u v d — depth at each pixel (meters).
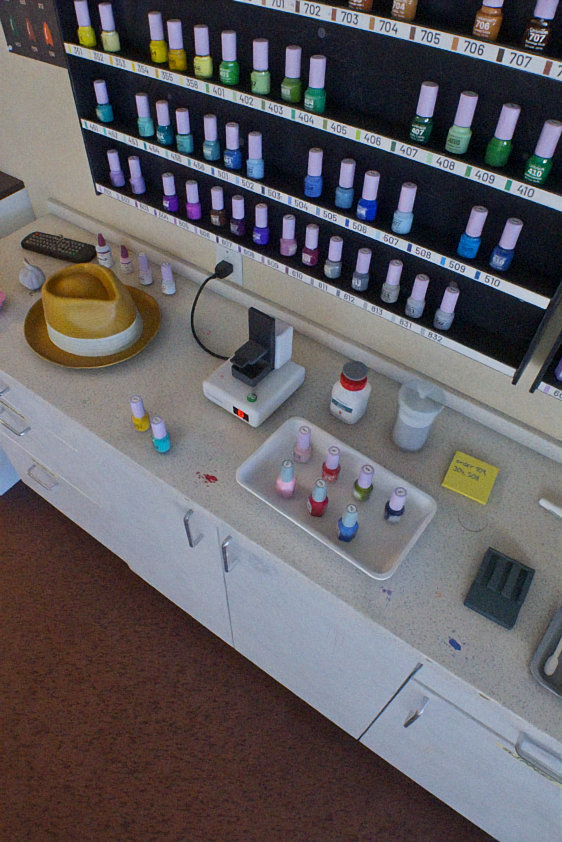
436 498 0.909
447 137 0.695
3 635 1.616
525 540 0.864
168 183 1.033
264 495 0.864
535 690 0.723
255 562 0.975
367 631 0.877
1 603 1.677
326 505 0.862
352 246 0.940
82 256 1.276
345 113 0.776
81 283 1.062
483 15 0.575
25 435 1.393
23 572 1.743
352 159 0.810
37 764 1.408
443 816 1.361
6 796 1.358
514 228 0.713
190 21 0.837
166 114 0.937
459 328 0.889
